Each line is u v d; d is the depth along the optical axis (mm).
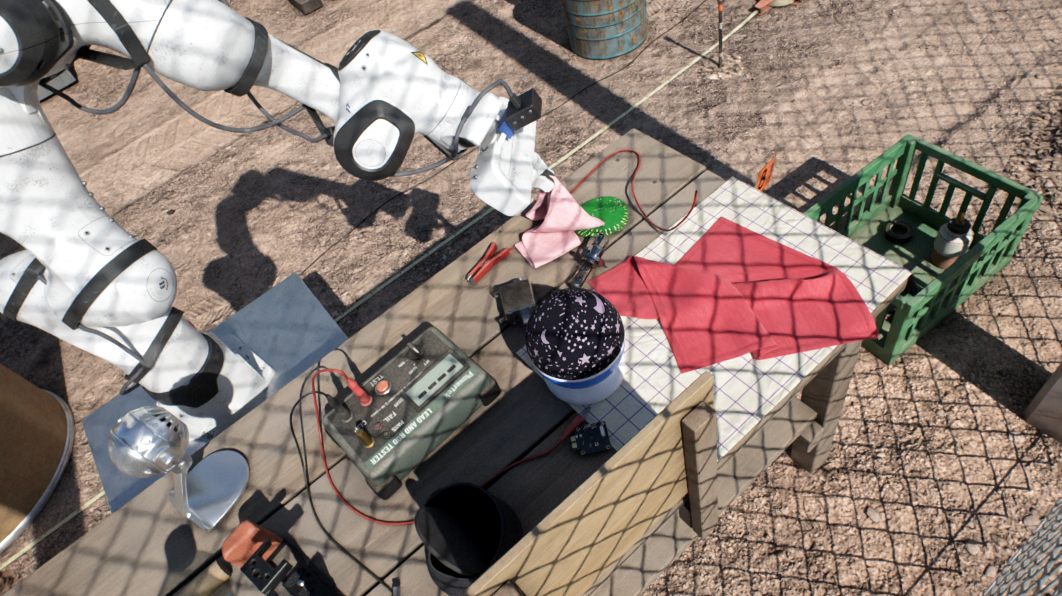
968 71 1919
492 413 845
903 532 1217
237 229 2217
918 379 1388
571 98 2257
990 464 1256
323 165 2336
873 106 1916
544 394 846
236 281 2055
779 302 847
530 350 774
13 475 1613
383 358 940
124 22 704
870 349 1440
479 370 825
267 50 831
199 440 1096
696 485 654
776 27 2253
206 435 1081
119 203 2472
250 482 861
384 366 861
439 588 724
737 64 2167
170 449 743
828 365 1015
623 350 784
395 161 851
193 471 881
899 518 1233
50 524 1644
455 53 2608
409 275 1906
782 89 2049
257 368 1159
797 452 1294
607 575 710
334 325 1195
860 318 810
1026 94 1814
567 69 2371
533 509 756
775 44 2196
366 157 838
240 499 849
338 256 2021
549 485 769
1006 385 1339
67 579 832
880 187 1726
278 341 1201
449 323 953
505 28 2643
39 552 1601
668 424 560
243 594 769
